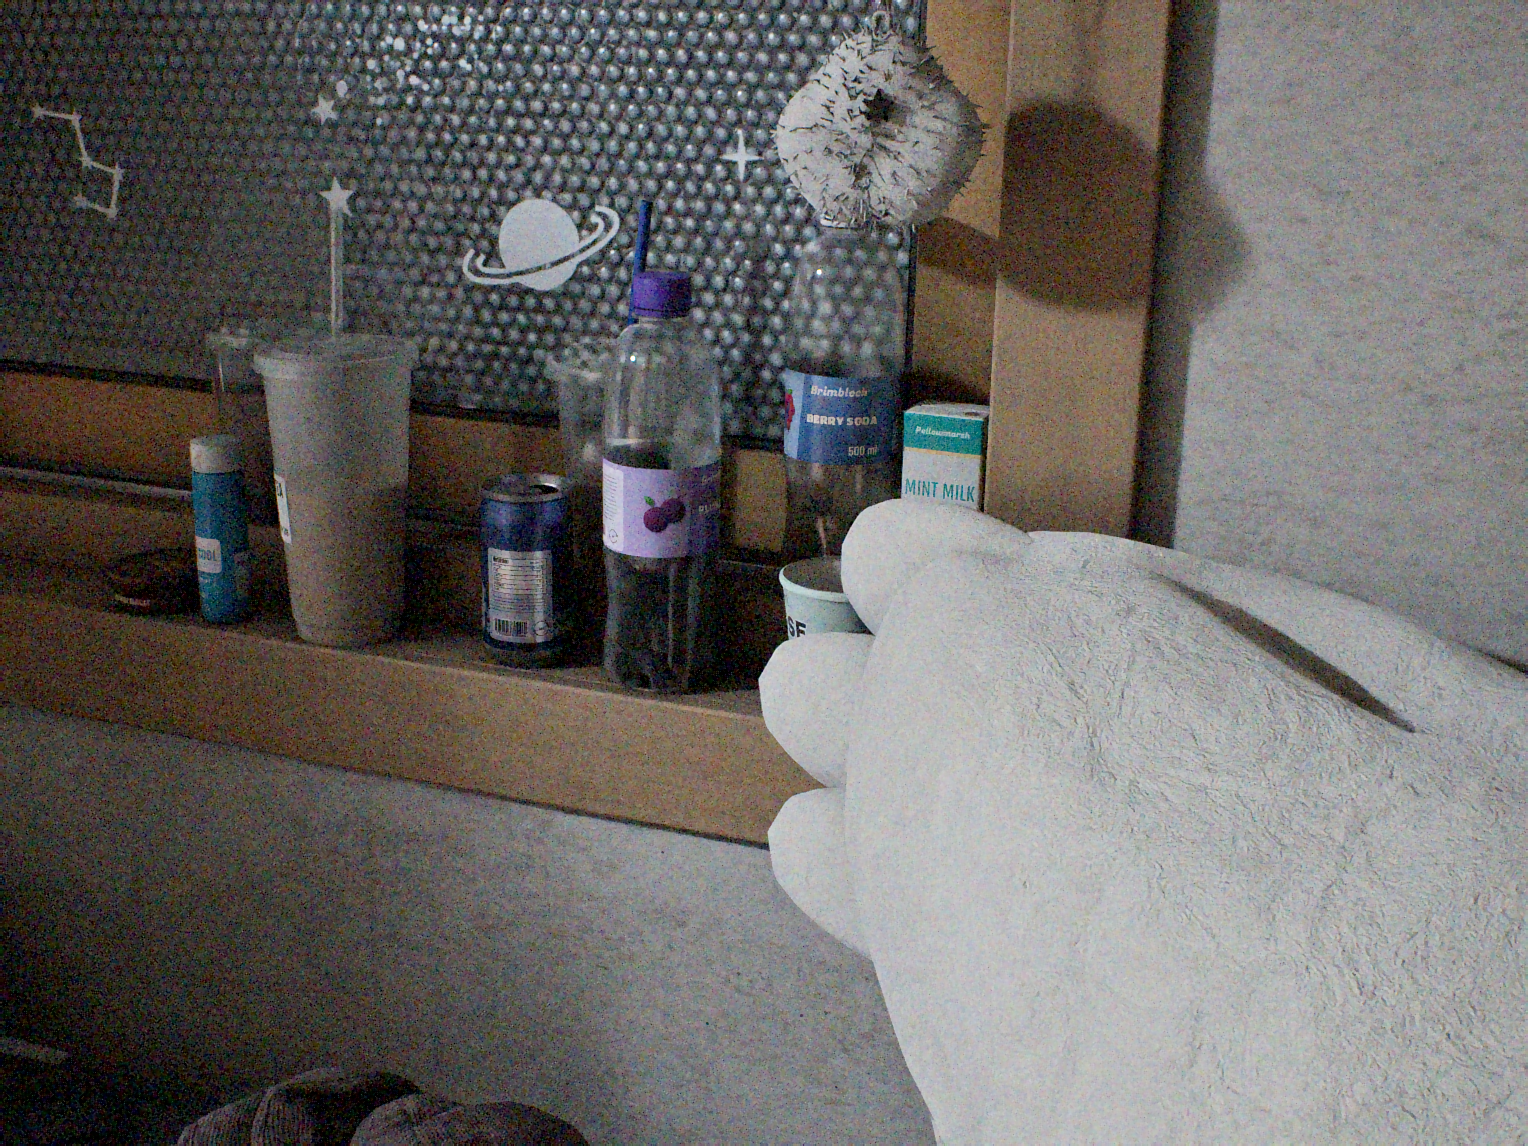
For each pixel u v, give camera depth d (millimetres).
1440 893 620
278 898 1192
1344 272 862
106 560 1242
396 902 1159
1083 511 921
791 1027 1081
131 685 1168
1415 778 669
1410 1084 579
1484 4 810
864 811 785
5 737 1239
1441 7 816
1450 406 861
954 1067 742
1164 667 727
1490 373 851
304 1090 1028
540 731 1069
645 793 1055
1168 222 884
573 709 1057
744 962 1081
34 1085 1119
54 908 1267
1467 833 640
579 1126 1156
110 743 1207
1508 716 703
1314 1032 599
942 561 829
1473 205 834
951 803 735
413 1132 994
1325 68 840
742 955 1080
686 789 1045
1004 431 924
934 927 737
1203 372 897
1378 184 846
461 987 1159
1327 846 655
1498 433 857
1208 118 864
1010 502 933
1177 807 682
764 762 1023
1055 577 796
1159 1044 631
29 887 1270
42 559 1261
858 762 805
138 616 1154
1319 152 851
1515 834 634
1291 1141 587
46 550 1258
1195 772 692
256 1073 1241
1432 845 639
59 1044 1302
